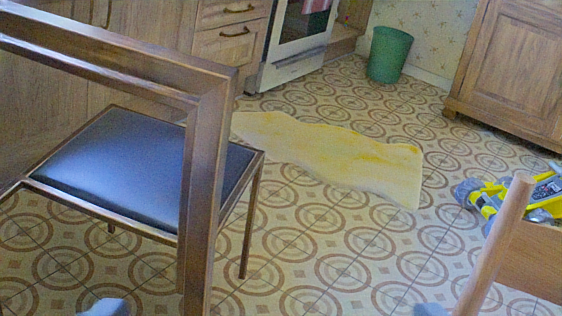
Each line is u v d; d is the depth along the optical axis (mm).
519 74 2827
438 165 2486
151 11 1693
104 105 1637
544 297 562
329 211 1915
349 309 1486
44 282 1167
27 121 1328
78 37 668
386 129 2688
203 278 799
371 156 2337
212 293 1374
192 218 760
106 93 1628
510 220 546
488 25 2823
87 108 1556
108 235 1425
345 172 2147
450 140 2778
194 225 764
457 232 2016
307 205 1909
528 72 2807
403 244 1856
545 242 548
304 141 2285
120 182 1003
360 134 2507
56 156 1003
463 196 2137
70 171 975
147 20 1691
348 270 1647
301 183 2030
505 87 2870
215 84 685
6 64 1200
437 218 2070
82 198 938
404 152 2453
